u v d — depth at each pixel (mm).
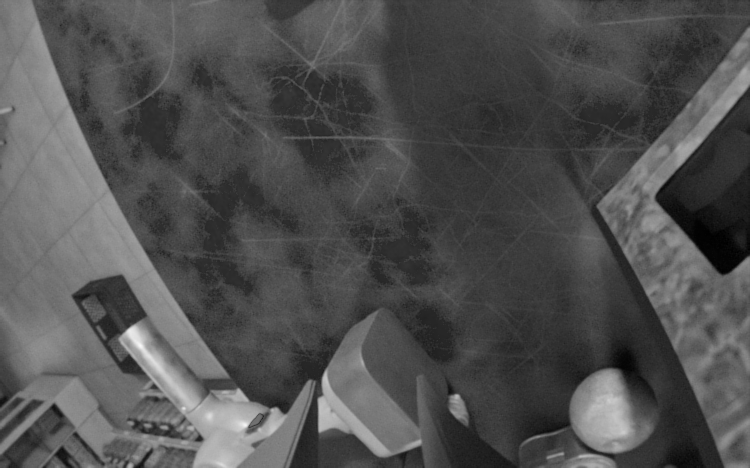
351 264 270
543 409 283
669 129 176
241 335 336
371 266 266
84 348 2523
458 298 259
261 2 208
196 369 2142
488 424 305
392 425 227
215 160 263
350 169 240
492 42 188
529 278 239
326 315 297
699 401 86
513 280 243
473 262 245
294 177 252
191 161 269
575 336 248
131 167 288
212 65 233
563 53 180
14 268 2399
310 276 284
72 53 257
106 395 2774
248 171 260
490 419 302
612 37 170
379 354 236
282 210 266
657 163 171
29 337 2855
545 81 189
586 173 203
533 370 269
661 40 163
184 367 344
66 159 1718
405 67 205
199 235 298
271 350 334
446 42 194
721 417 77
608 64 176
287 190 258
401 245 253
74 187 1785
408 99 212
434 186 230
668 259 131
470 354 277
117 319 2167
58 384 2782
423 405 120
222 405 347
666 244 136
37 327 2687
